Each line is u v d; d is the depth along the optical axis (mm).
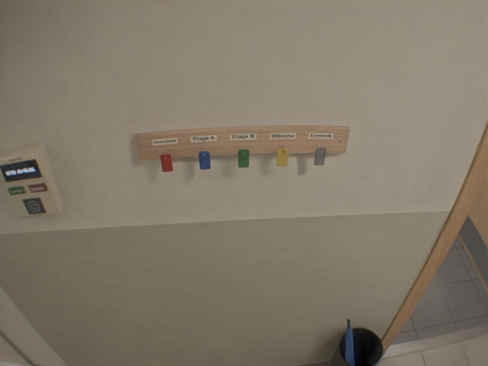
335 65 731
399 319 1585
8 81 605
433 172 986
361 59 724
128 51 640
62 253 1033
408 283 1394
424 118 850
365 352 1669
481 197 2326
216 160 877
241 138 821
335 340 1668
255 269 1199
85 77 659
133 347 1517
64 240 994
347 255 1207
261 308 1375
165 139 793
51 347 1489
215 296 1284
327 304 1415
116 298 1233
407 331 2081
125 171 858
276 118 814
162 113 763
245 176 924
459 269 2438
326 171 944
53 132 736
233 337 1521
